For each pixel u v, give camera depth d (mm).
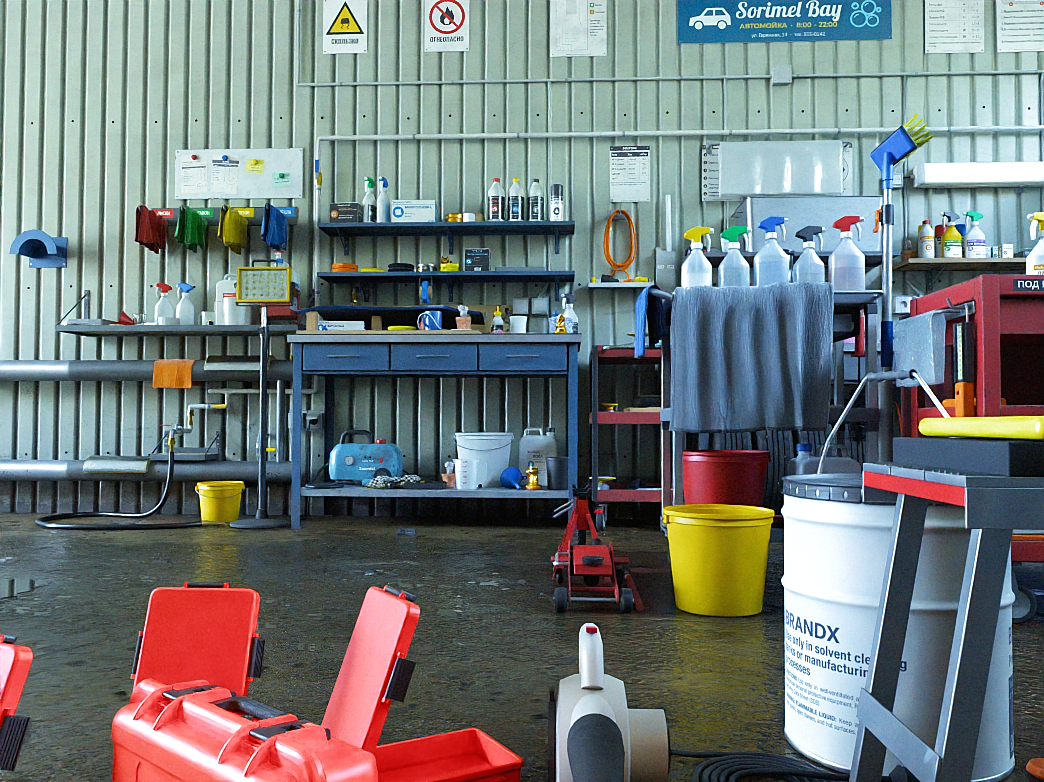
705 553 2197
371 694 1078
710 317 2553
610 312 4517
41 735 1358
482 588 2583
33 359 4676
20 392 4674
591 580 2426
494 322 4352
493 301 4550
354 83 4605
